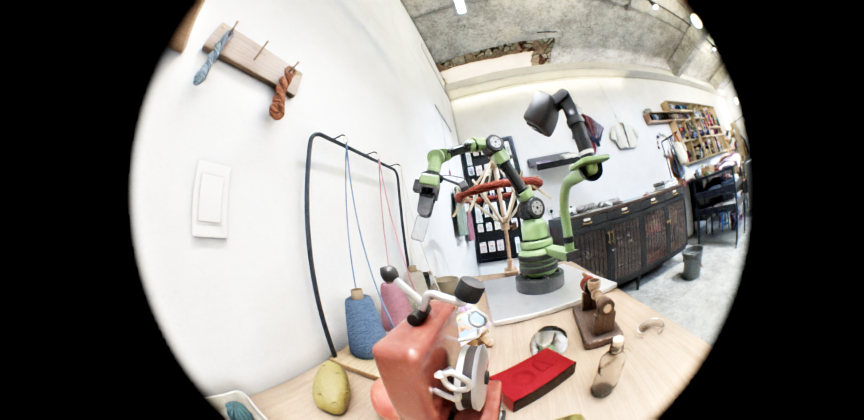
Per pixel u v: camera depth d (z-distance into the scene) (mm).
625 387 63
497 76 2374
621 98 1971
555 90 2377
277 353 172
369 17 701
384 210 663
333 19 441
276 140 292
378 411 120
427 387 82
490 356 279
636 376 66
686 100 1231
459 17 1618
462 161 2689
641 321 169
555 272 532
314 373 204
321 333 289
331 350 264
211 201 141
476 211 2423
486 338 312
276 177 289
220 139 164
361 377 226
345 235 458
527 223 600
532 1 1285
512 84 2564
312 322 282
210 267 121
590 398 87
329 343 267
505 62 2406
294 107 337
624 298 282
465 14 1575
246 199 218
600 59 1998
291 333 224
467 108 2780
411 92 1170
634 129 1810
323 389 137
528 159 2388
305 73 361
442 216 1317
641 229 1240
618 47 1573
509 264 849
